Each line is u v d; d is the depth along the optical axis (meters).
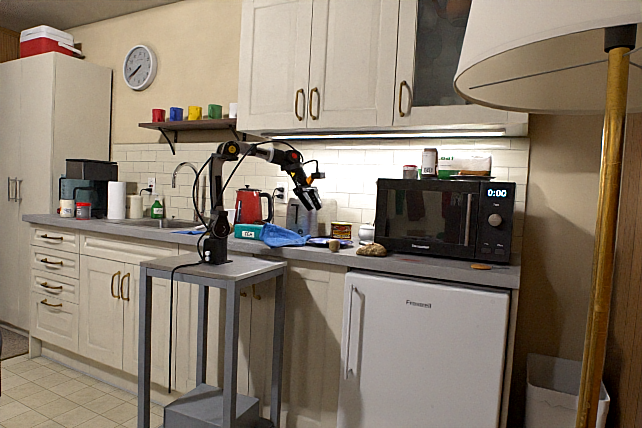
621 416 1.315
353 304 1.461
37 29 2.795
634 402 1.194
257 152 1.512
